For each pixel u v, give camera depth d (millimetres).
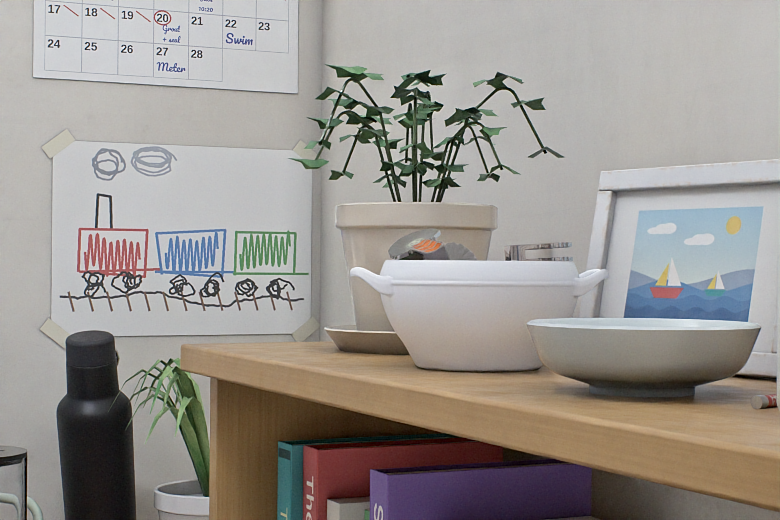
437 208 1047
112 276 1572
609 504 1090
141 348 1587
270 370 979
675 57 1061
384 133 1081
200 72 1614
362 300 1078
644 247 945
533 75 1244
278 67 1653
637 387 721
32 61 1537
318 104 1676
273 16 1651
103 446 1434
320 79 1677
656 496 1036
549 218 1218
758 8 977
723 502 968
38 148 1539
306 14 1670
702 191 913
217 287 1622
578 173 1178
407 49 1471
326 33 1666
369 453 1112
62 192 1549
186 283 1607
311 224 1671
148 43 1589
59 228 1547
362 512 1080
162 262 1595
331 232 1647
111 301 1571
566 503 1025
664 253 929
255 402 1170
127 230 1579
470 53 1348
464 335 871
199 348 1124
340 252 1623
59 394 1549
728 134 1005
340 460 1101
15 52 1529
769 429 584
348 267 1092
